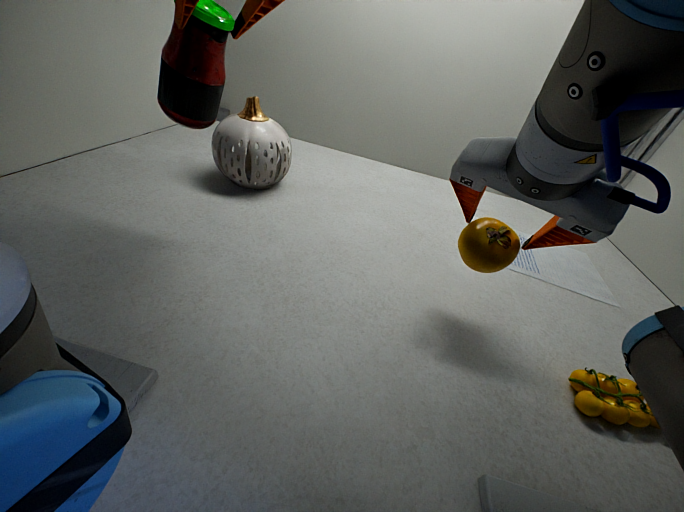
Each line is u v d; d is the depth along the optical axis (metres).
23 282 0.094
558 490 0.287
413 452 0.288
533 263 0.634
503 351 0.417
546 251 0.693
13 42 0.468
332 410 0.304
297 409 0.298
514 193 0.267
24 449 0.086
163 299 0.370
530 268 0.615
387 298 0.455
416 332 0.412
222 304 0.383
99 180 0.552
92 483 0.118
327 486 0.253
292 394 0.309
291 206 0.620
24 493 0.092
